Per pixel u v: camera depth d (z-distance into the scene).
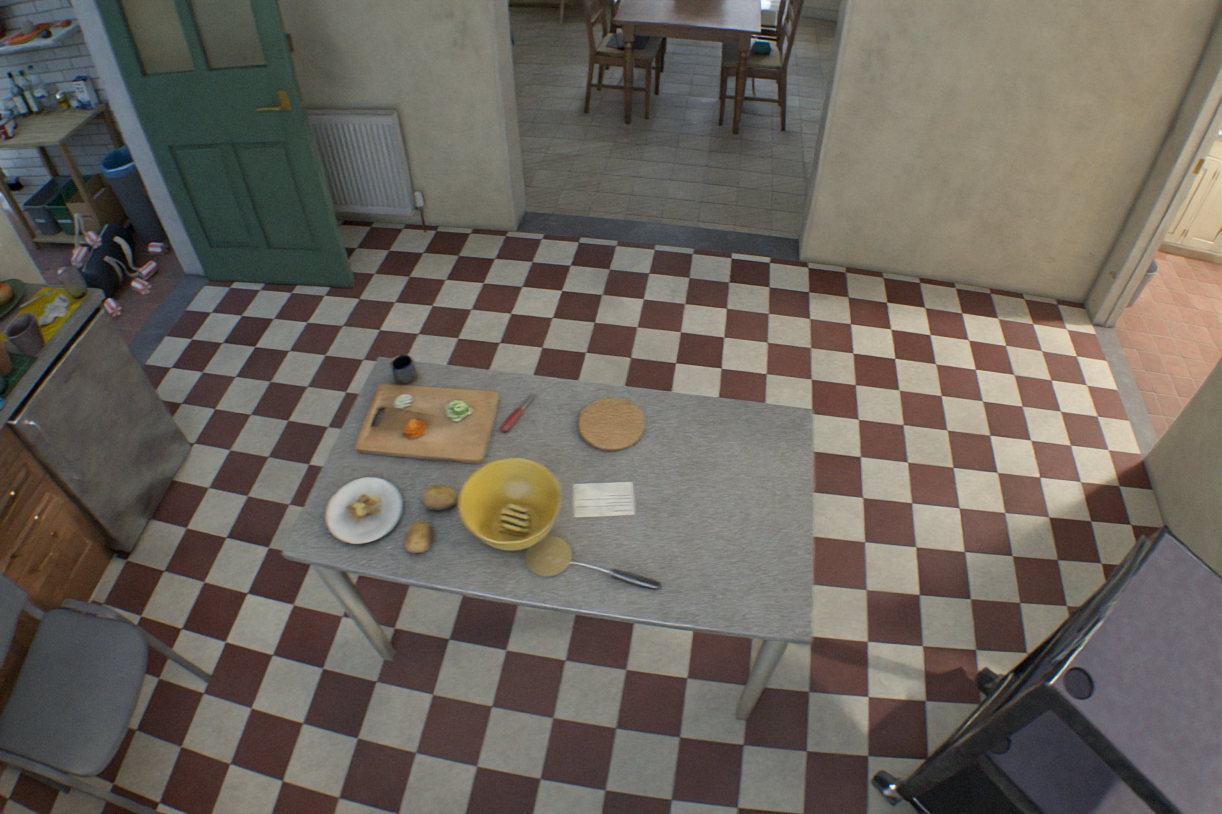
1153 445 2.939
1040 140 2.982
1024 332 3.426
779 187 4.226
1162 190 2.849
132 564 2.458
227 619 2.341
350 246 3.795
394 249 3.772
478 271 3.644
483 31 3.034
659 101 4.973
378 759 2.057
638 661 2.315
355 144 3.457
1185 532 2.488
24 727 1.567
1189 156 2.690
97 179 3.806
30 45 2.897
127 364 2.359
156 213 3.634
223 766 1.991
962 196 3.284
